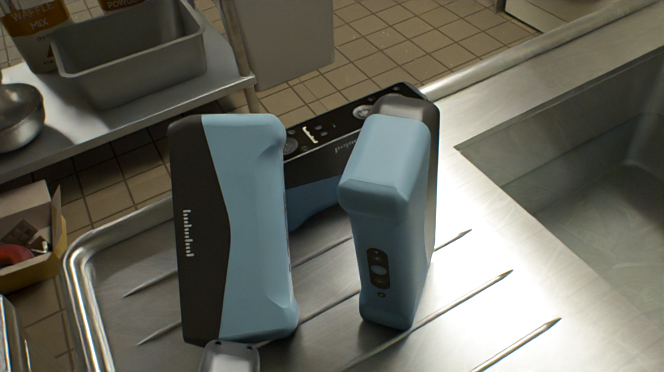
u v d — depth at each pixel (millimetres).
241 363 411
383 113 380
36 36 2015
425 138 368
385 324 478
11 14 1946
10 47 2811
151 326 516
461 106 702
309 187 547
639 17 807
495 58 738
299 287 531
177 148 458
